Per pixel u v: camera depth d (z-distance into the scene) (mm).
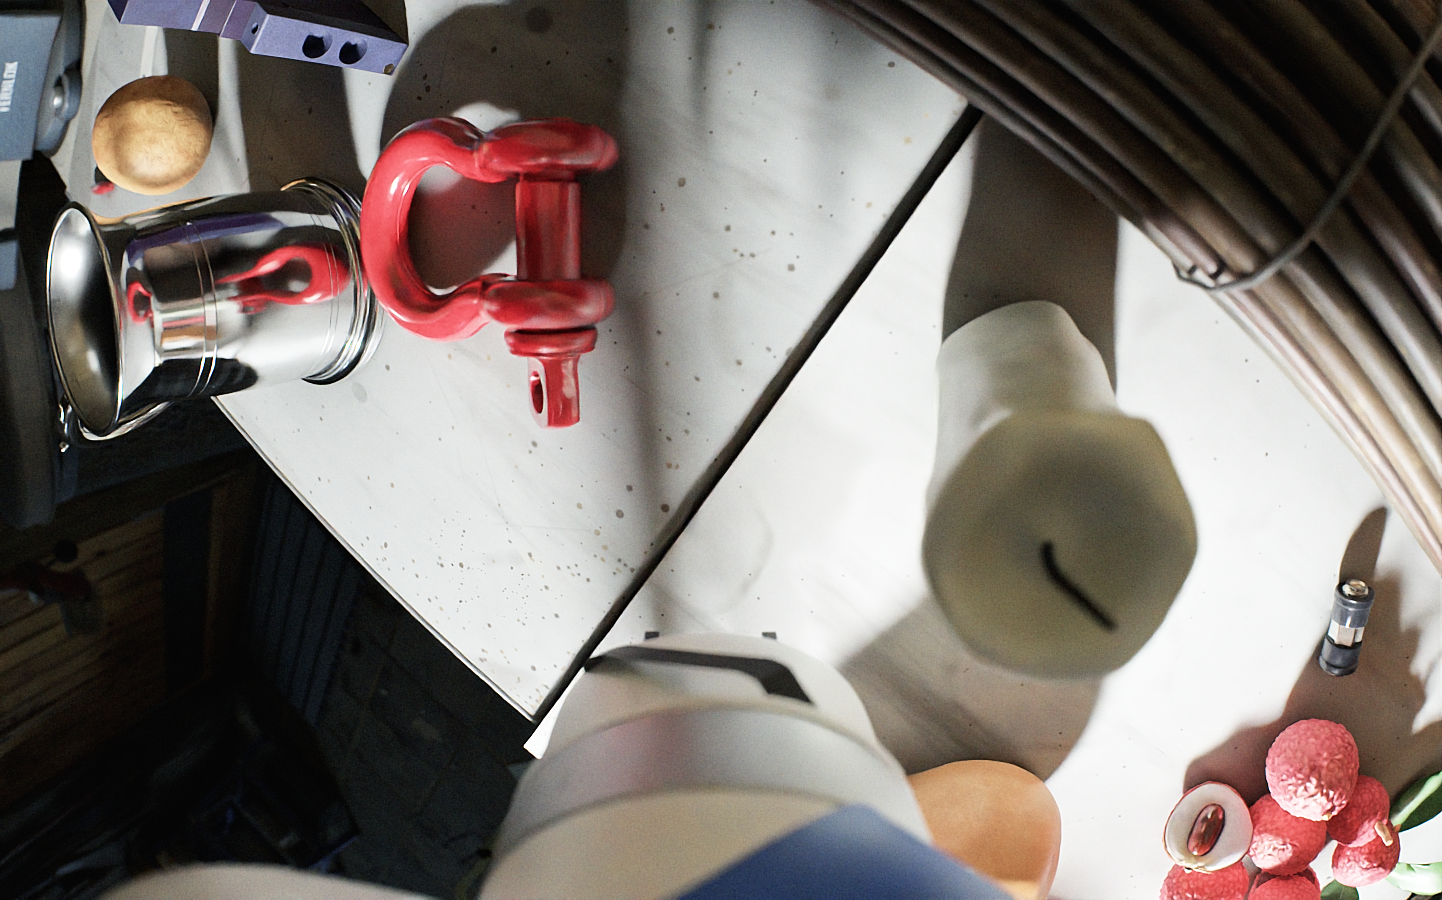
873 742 107
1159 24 85
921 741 238
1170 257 129
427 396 282
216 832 2438
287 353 243
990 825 181
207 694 2307
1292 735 170
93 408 201
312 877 65
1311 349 104
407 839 2288
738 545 241
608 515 265
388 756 2113
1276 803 176
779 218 208
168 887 51
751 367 226
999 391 116
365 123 254
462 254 255
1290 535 169
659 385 240
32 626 1269
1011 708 221
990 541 101
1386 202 74
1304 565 169
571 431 260
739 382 229
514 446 272
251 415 340
